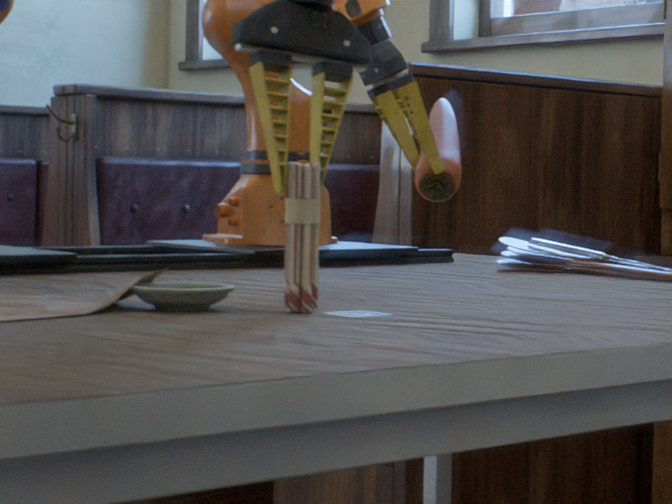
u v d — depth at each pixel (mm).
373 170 4515
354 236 4471
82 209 3852
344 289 1699
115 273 1875
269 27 1384
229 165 4155
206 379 923
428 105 2909
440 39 4569
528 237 3115
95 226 3842
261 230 2167
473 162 2998
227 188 4151
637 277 2011
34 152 5322
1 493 816
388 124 1986
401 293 1660
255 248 2076
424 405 1020
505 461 3091
